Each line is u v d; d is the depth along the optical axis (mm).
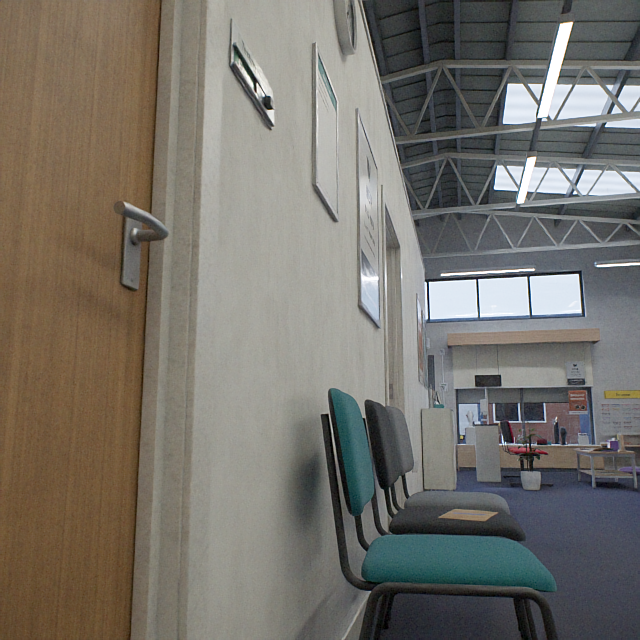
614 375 10893
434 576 1290
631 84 7050
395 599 2692
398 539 1597
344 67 2436
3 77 641
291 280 1519
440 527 1885
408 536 1639
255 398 1217
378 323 3034
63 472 710
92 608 754
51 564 683
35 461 664
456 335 11131
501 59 6945
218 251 1058
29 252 669
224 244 1087
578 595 2751
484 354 11449
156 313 905
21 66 668
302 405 1574
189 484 884
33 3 692
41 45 703
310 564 1587
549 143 8743
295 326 1539
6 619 613
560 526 4676
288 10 1601
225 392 1063
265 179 1342
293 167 1584
